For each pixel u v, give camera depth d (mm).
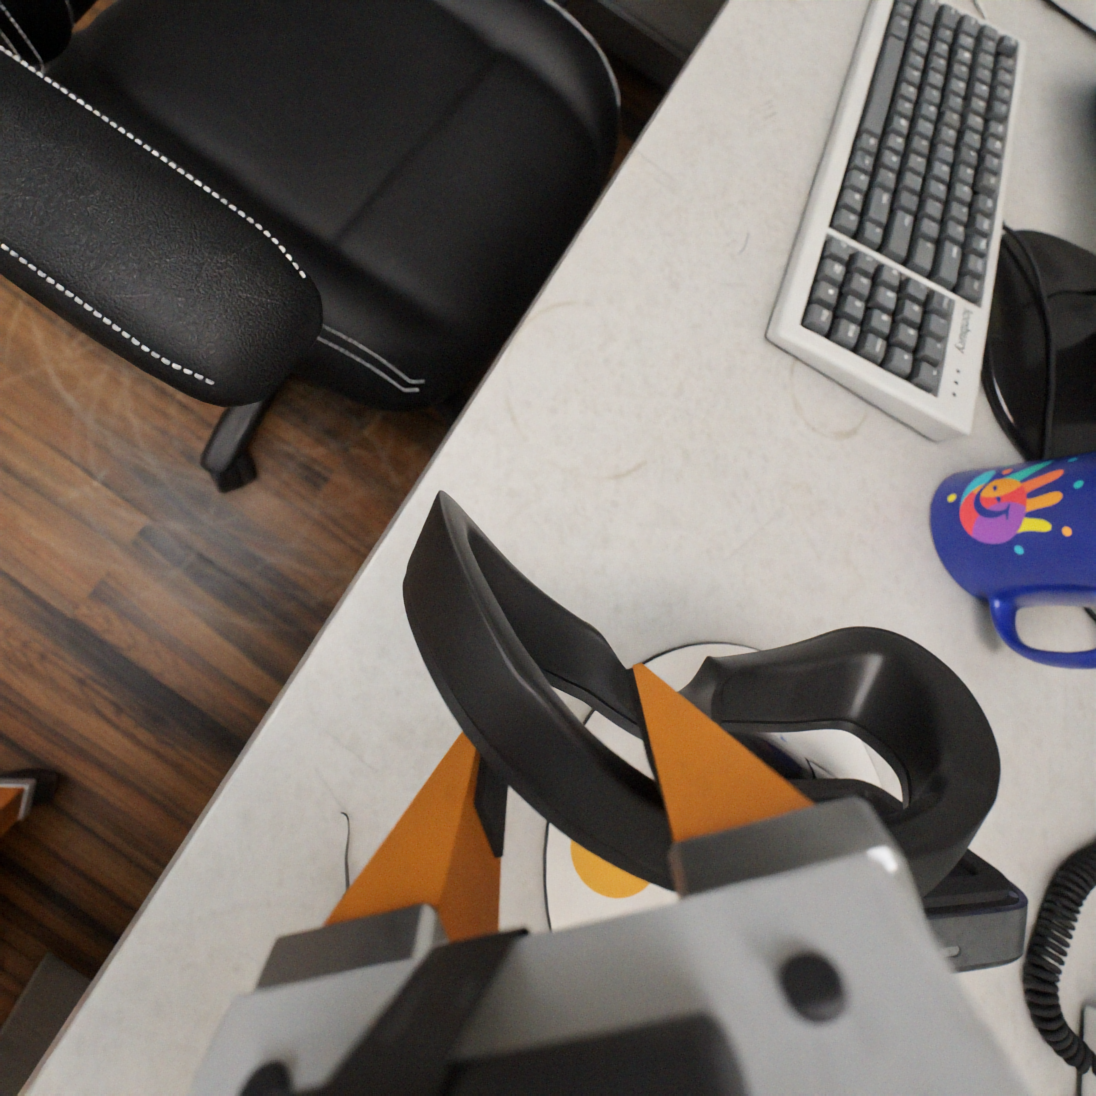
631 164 442
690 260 428
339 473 1041
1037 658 344
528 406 368
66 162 290
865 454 412
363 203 591
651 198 437
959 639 385
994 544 366
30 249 278
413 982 71
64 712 855
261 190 572
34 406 967
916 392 404
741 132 476
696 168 455
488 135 640
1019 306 468
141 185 294
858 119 485
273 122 594
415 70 649
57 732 846
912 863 143
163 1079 242
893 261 443
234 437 925
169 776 860
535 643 183
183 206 296
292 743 289
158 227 288
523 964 75
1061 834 360
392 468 1063
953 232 452
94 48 584
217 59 601
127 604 914
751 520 378
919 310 423
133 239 284
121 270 279
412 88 641
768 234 451
